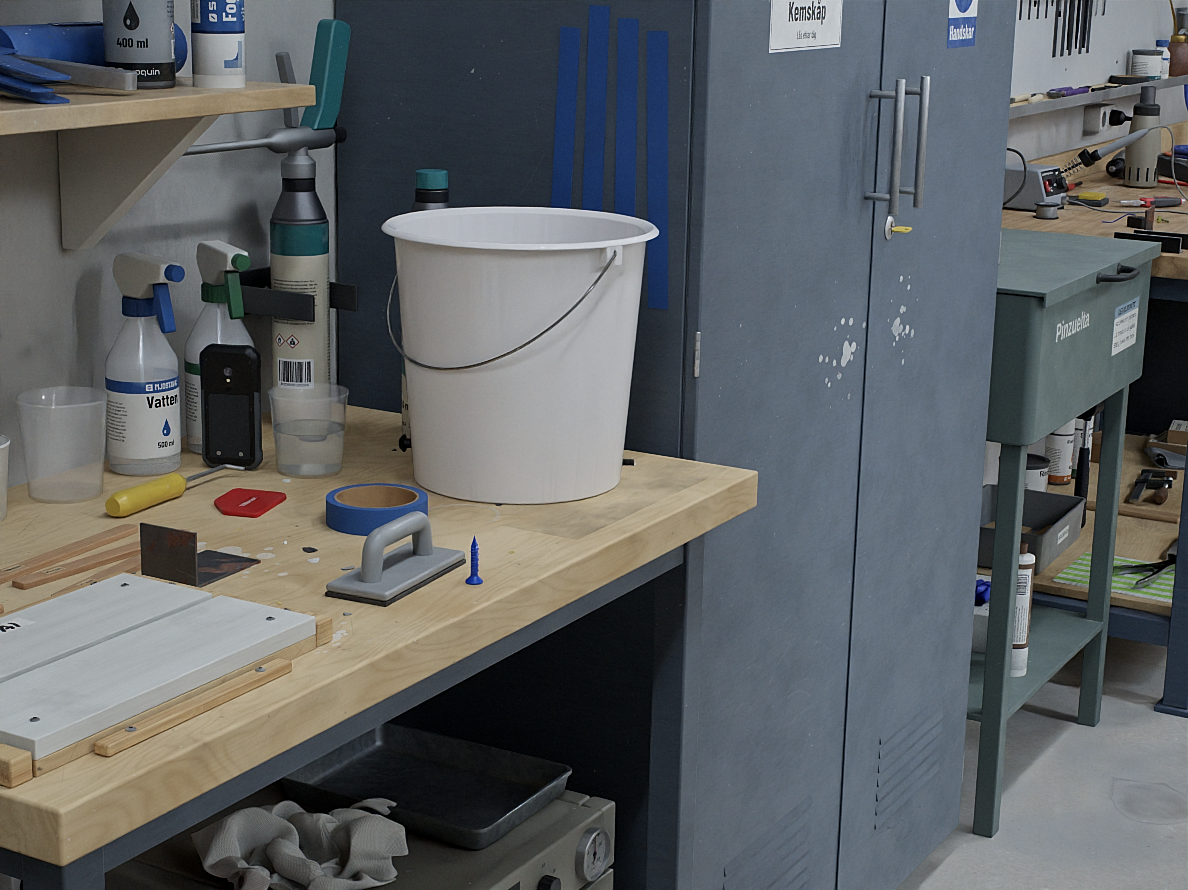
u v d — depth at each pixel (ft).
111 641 4.982
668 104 7.151
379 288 7.951
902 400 9.158
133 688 4.677
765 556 8.068
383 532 5.653
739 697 8.042
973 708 11.090
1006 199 14.184
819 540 8.536
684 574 7.001
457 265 6.361
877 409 8.904
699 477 6.963
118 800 4.385
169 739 4.616
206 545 6.075
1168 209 14.420
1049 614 12.680
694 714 7.204
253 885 6.352
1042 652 11.994
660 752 7.201
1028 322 10.341
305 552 6.027
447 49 7.569
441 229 7.006
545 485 6.566
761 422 7.853
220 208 7.398
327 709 5.016
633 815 7.847
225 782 4.942
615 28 7.196
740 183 7.394
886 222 8.675
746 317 7.600
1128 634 13.049
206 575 5.761
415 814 6.900
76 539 6.107
